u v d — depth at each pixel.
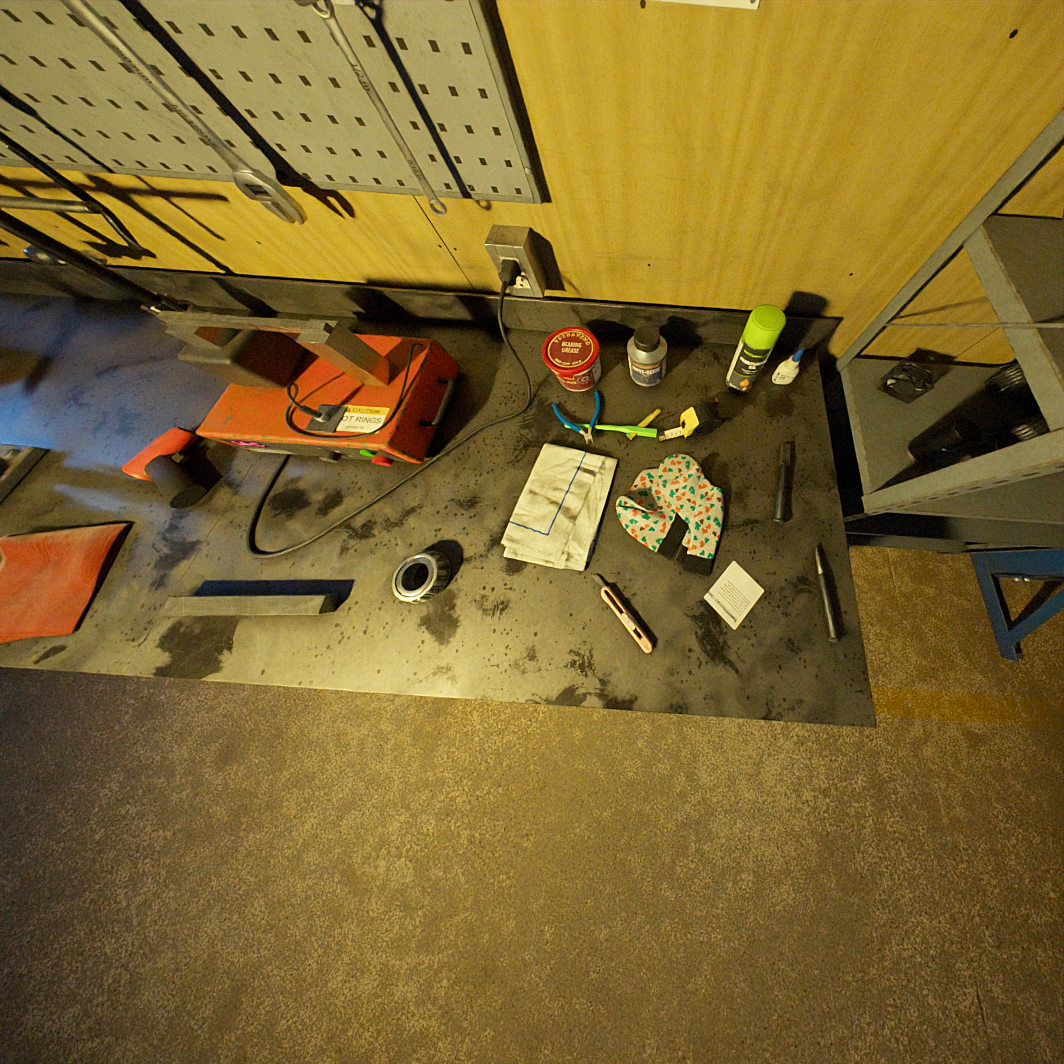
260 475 0.627
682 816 1.090
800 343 0.774
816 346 0.780
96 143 0.482
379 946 0.958
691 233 0.571
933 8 0.332
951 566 1.443
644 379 0.711
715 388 0.739
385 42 0.366
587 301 0.736
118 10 0.357
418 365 0.613
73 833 1.033
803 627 0.549
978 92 0.385
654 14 0.347
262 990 0.920
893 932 0.999
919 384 0.707
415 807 1.080
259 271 0.717
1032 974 0.973
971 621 1.355
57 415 0.665
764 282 0.656
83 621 0.523
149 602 0.536
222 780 1.093
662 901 1.011
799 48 0.363
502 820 1.073
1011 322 0.421
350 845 1.040
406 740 1.148
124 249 0.685
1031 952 0.991
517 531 0.588
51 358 0.720
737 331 0.749
